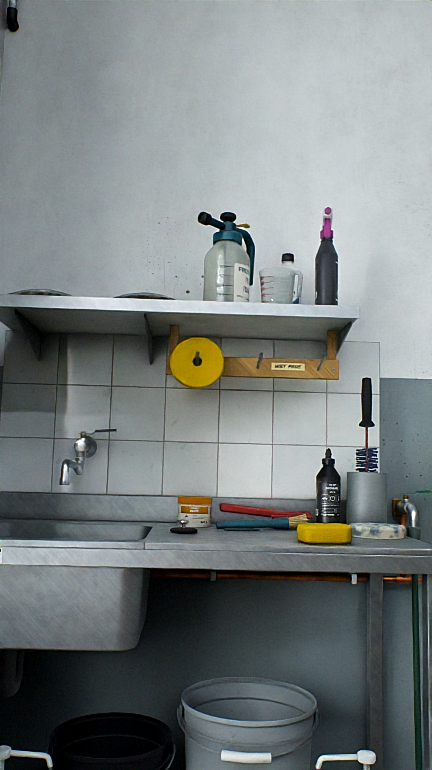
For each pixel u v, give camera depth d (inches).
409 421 76.67
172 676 72.53
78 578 55.07
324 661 73.26
